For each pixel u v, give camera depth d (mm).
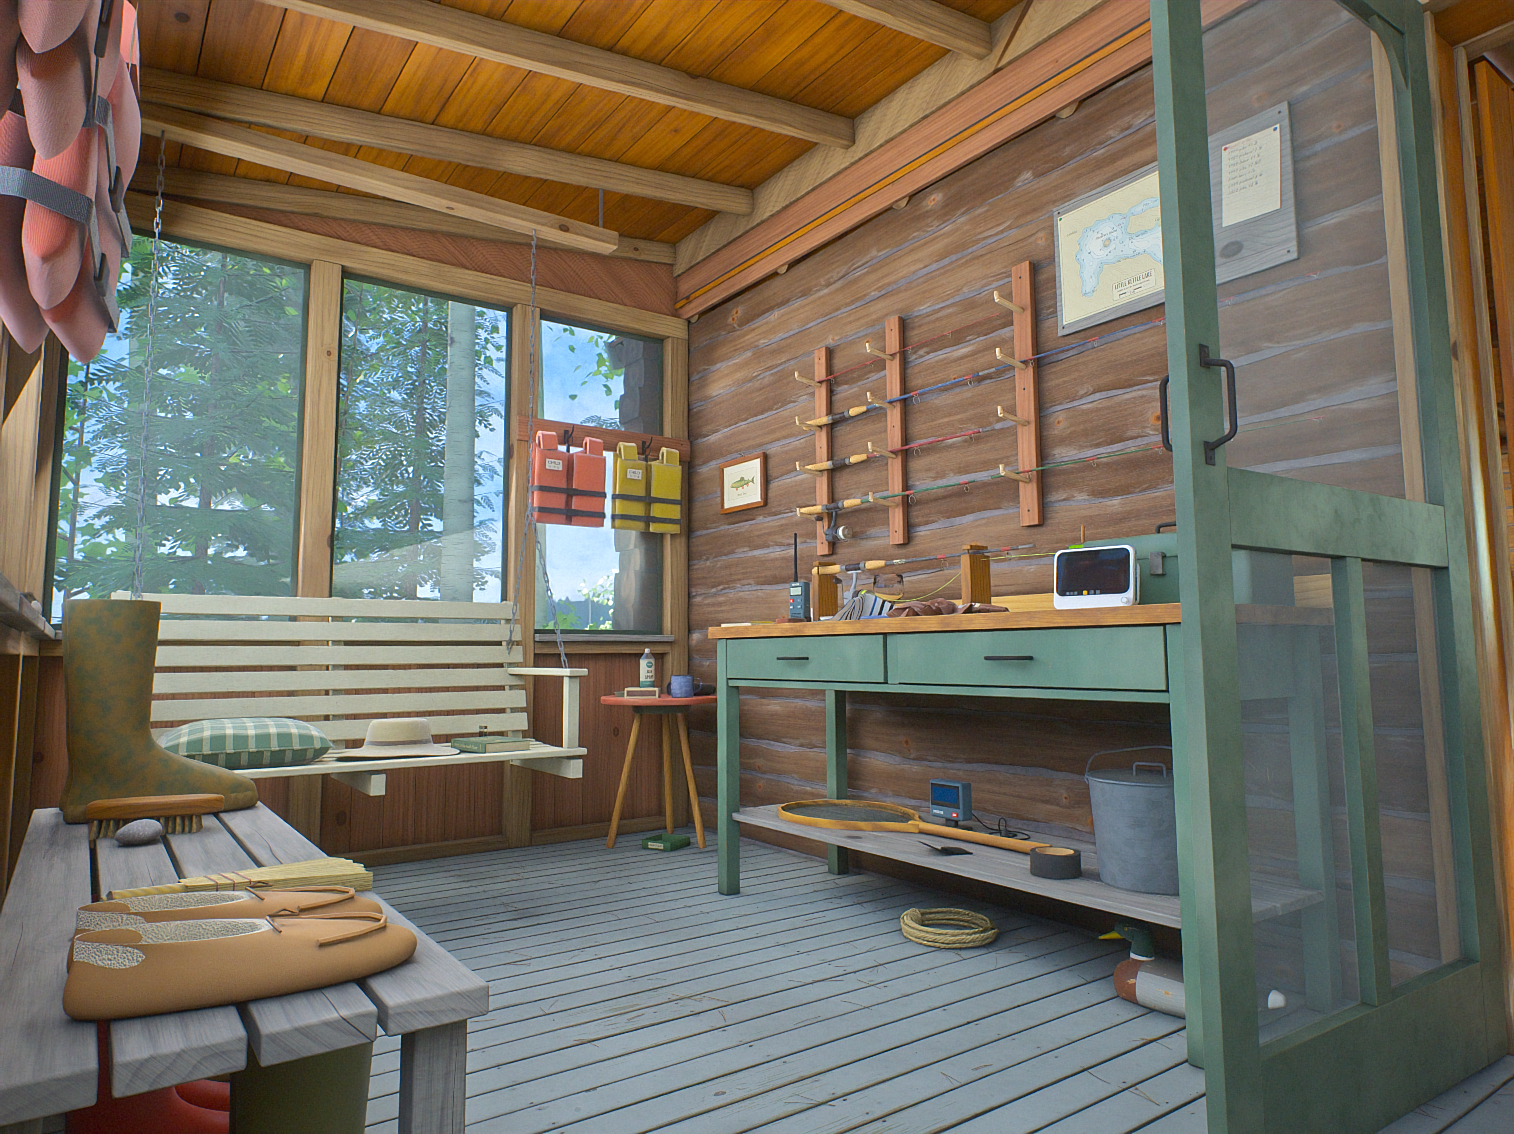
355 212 3434
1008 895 2605
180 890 1021
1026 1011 1895
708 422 4010
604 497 3781
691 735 4004
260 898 880
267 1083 923
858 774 3128
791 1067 1646
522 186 3510
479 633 3196
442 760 2564
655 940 2385
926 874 2856
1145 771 2060
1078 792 2440
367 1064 988
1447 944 1742
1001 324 2740
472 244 3710
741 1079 1601
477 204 3090
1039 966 2164
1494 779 1728
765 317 3717
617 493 3829
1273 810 2050
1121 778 1948
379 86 2769
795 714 3421
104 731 1590
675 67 2828
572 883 2985
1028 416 2601
